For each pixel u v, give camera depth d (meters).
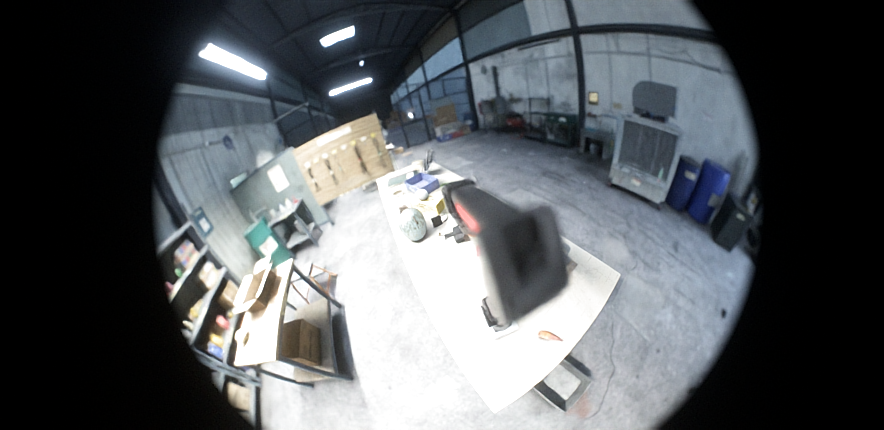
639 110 1.385
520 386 0.237
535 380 0.240
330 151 2.261
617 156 1.890
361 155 2.584
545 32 2.733
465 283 0.560
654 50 0.921
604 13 1.264
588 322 0.324
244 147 1.719
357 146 2.487
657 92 0.936
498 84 5.352
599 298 0.370
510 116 5.294
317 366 0.593
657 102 1.011
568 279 0.144
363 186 3.937
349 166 2.539
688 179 0.919
